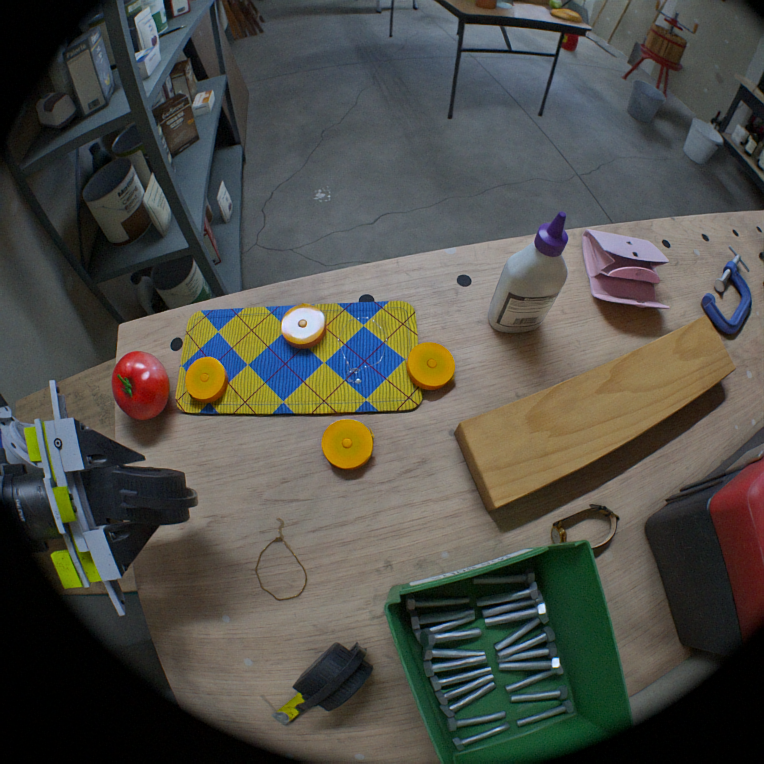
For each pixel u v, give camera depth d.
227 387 0.411
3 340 0.464
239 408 0.401
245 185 1.814
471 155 2.018
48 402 0.425
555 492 0.385
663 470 0.398
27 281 0.573
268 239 1.646
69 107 0.526
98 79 0.519
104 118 0.554
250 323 0.453
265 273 1.558
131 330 0.437
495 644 0.293
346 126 2.093
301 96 2.270
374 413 0.417
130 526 0.236
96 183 0.787
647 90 2.457
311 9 3.394
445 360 0.437
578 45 3.289
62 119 0.524
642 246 0.510
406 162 1.948
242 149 1.814
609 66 3.078
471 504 0.376
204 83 1.398
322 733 0.228
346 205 1.768
